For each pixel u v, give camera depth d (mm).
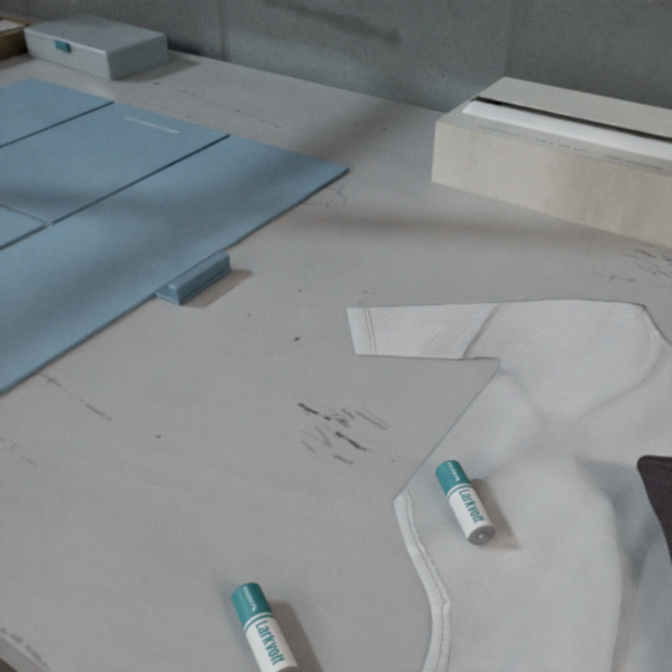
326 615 377
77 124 859
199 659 358
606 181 655
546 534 413
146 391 508
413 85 922
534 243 660
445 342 547
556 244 659
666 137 737
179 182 744
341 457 461
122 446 468
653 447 464
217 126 865
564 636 365
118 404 498
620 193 653
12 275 612
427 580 390
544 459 456
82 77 994
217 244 651
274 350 543
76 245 649
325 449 466
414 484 442
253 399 502
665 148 660
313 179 749
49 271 617
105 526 420
